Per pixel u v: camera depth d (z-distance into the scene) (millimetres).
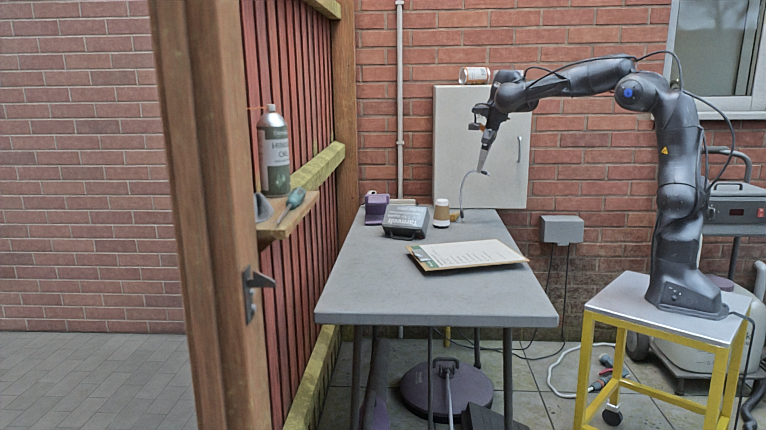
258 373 924
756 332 2090
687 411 2088
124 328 2794
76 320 2800
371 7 2300
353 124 2391
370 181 2503
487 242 1719
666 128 1477
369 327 2698
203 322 834
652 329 1477
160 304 2744
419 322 1283
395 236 1898
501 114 1868
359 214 2215
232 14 786
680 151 1463
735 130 2339
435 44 2322
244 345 856
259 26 1264
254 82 1234
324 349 1954
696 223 1527
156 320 2769
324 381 2179
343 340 2675
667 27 2246
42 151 2569
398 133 2401
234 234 807
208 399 870
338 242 2543
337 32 2292
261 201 981
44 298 2778
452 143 2210
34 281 2755
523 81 1807
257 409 919
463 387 2119
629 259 2519
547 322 1262
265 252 1328
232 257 817
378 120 2424
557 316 1261
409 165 2472
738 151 2360
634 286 1728
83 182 2597
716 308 1499
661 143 1501
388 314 1284
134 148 2536
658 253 1571
